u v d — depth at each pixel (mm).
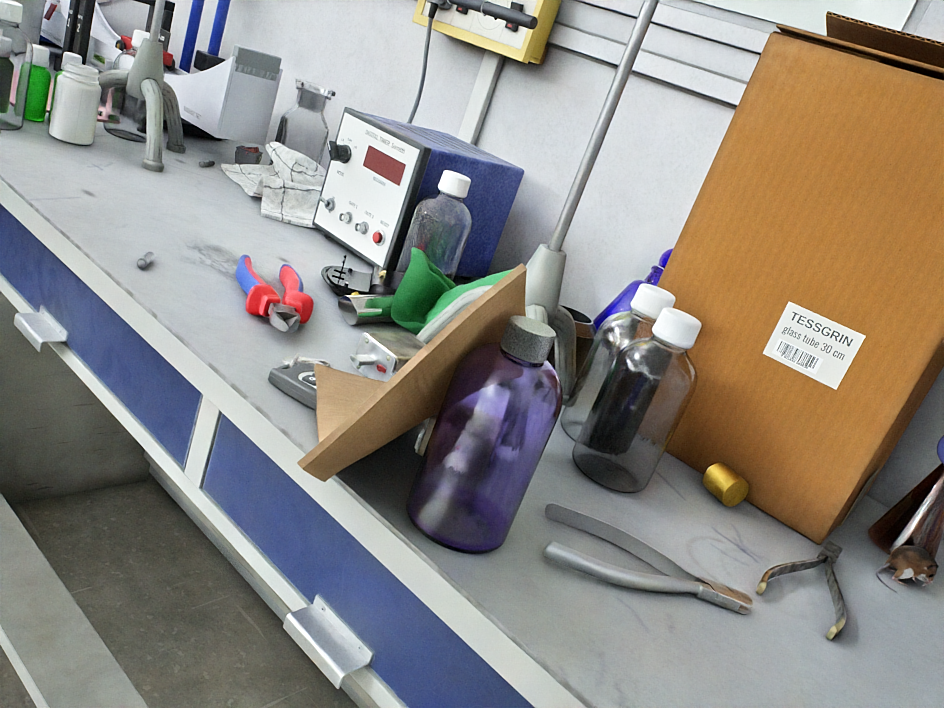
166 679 1204
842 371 598
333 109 1229
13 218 794
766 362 632
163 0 953
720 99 835
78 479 1506
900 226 568
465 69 1061
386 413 416
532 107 998
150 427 651
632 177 917
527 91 1001
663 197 895
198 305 641
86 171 866
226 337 604
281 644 1344
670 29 872
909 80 557
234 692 1224
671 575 503
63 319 738
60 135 939
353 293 730
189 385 610
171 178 955
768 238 623
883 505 755
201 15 1354
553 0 936
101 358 697
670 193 889
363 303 719
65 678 1007
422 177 836
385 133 856
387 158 854
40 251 760
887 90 566
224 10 1297
